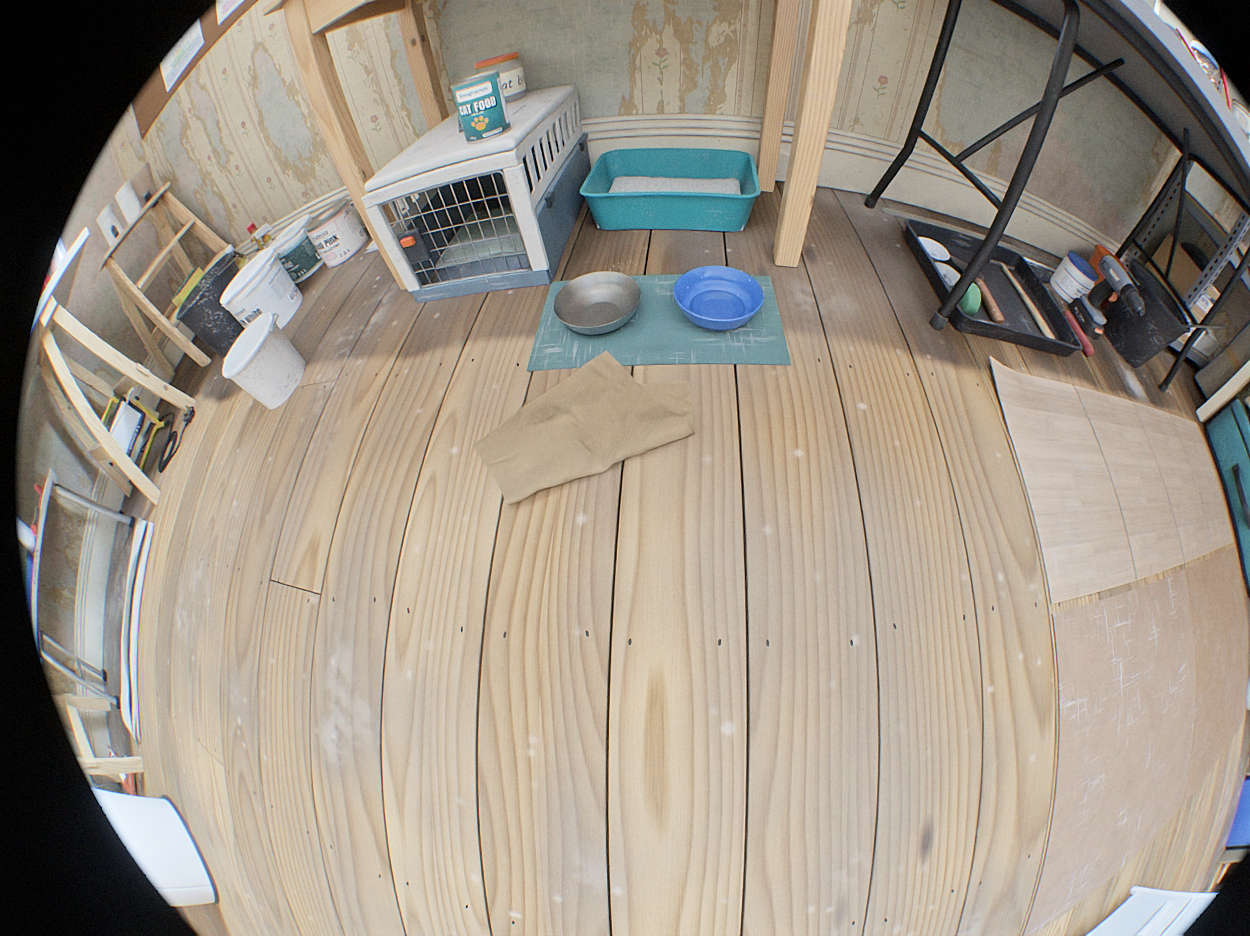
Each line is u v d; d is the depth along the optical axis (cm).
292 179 62.8
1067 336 66.0
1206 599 39.2
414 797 32.9
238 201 57.3
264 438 55.0
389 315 67.7
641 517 49.9
